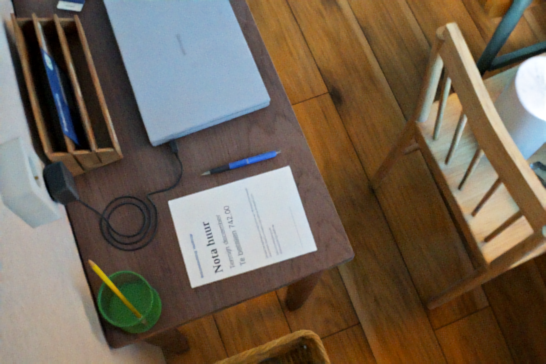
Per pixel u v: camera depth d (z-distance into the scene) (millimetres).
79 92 1118
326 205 1135
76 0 1240
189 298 1083
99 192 1134
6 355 570
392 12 2115
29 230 828
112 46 1219
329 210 1133
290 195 1138
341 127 1989
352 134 1983
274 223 1123
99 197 1131
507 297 1844
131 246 1107
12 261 702
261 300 1831
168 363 1773
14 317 636
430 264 1870
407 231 1898
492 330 1816
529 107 1232
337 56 2061
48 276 842
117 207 1125
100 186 1137
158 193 1136
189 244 1109
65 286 920
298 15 2102
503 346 1802
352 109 2008
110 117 1176
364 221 1904
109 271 1093
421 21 2107
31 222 829
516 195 1074
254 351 1246
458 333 1812
